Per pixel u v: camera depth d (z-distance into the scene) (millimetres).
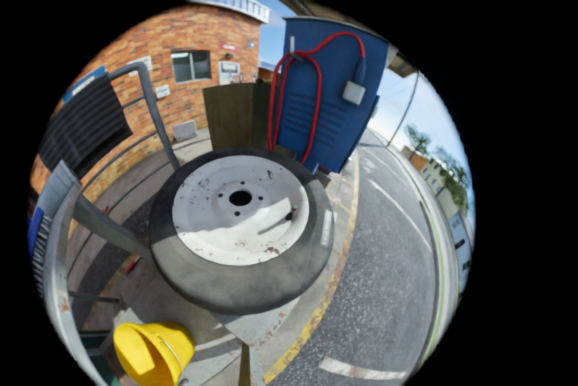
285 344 488
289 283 156
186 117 1790
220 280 157
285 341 500
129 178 1308
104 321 327
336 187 1234
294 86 219
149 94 199
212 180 312
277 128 365
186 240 194
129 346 128
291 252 187
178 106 1490
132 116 957
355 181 1363
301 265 171
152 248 174
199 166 308
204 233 226
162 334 193
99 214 129
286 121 332
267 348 478
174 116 1584
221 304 140
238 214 249
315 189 263
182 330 285
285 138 387
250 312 148
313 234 201
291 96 252
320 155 345
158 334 173
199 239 213
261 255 187
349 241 862
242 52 1174
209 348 287
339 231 915
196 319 347
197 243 198
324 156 337
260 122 515
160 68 646
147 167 1424
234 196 403
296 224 225
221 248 209
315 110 234
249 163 341
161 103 1202
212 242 216
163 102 1215
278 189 300
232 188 289
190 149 1632
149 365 126
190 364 230
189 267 164
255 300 144
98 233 128
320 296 646
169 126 1654
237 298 144
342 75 113
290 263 173
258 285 156
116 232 172
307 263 172
